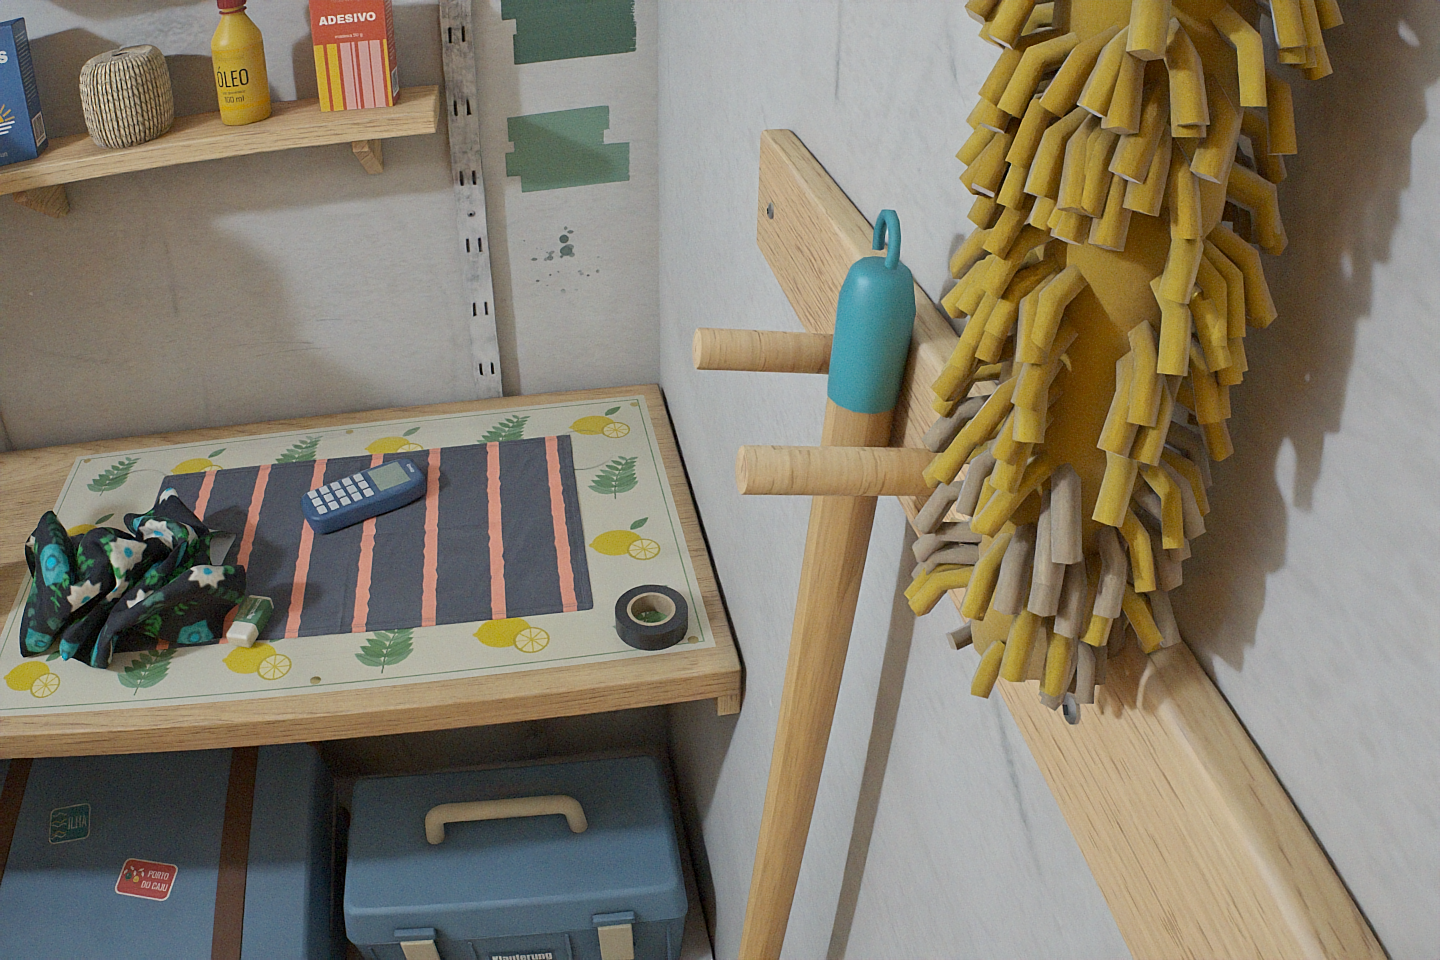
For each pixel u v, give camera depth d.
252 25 0.731
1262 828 0.171
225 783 1.069
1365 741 0.158
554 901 0.985
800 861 0.468
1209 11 0.128
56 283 0.862
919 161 0.337
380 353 0.983
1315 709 0.172
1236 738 0.189
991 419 0.169
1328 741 0.168
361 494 0.853
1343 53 0.146
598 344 1.027
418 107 0.780
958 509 0.182
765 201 0.485
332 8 0.732
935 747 0.377
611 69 0.874
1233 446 0.193
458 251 0.941
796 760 0.418
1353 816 0.160
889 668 0.423
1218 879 0.178
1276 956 0.159
